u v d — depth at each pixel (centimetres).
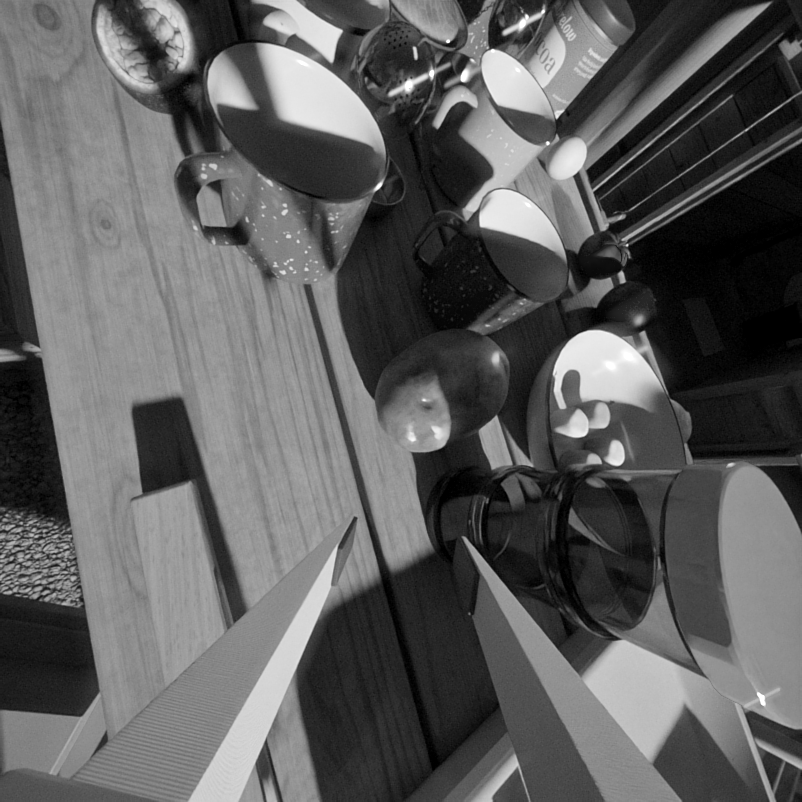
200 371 17.3
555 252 22.9
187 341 17.4
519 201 21.8
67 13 18.2
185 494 14.2
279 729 15.5
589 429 31.4
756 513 9.6
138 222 17.5
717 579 8.1
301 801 15.3
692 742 28.6
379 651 18.4
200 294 18.2
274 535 17.2
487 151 25.2
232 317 18.7
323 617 17.4
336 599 17.9
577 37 31.5
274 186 13.6
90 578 13.7
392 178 25.2
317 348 20.8
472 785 15.5
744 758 26.8
